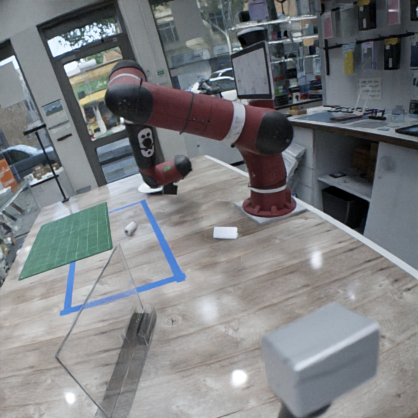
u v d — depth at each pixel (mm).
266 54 523
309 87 3167
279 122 532
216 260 761
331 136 1357
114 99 541
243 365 466
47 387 578
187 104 521
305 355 77
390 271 480
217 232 847
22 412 536
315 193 1580
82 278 927
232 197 1066
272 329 505
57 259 1113
